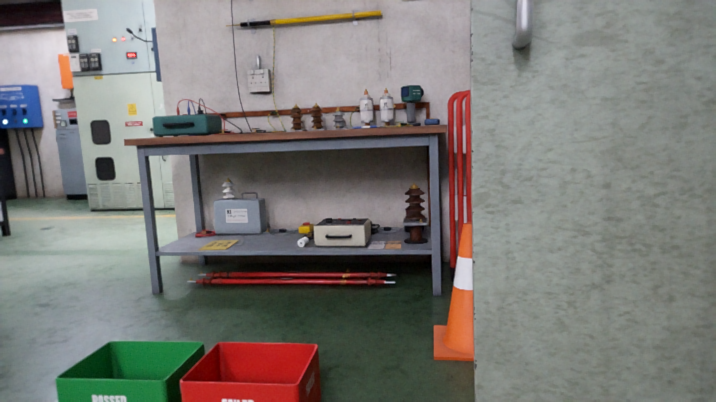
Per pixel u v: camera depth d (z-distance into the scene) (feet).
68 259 11.201
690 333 2.501
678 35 2.317
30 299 8.505
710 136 2.354
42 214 18.264
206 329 6.802
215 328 6.820
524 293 2.624
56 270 10.306
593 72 2.404
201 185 10.085
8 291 9.028
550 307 2.610
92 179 18.151
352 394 4.974
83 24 17.314
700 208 2.407
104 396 4.398
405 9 8.971
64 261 11.035
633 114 2.399
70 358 6.135
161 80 10.090
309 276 8.810
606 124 2.428
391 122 9.308
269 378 4.993
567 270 2.565
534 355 2.663
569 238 2.539
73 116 21.526
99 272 9.983
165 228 14.380
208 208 10.137
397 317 6.901
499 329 2.678
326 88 9.401
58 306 8.070
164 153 8.054
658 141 2.397
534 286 2.609
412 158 9.348
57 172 23.207
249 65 9.564
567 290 2.580
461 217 8.391
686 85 2.341
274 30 9.390
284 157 9.730
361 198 9.615
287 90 9.522
